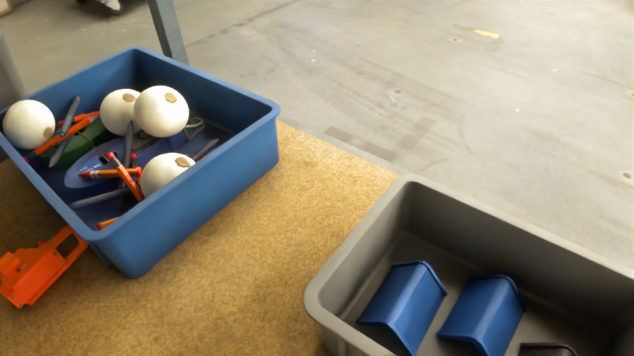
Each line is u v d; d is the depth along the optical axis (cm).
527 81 128.2
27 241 49.6
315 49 143.8
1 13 183.9
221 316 43.0
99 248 44.3
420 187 45.1
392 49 144.7
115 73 70.7
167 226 46.7
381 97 118.8
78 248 48.7
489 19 170.9
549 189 89.2
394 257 48.2
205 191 50.2
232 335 41.4
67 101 64.6
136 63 73.7
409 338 38.8
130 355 38.9
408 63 136.3
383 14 172.2
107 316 42.2
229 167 52.4
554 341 39.8
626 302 36.7
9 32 165.2
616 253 75.1
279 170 61.8
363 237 39.3
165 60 67.7
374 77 128.3
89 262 47.7
